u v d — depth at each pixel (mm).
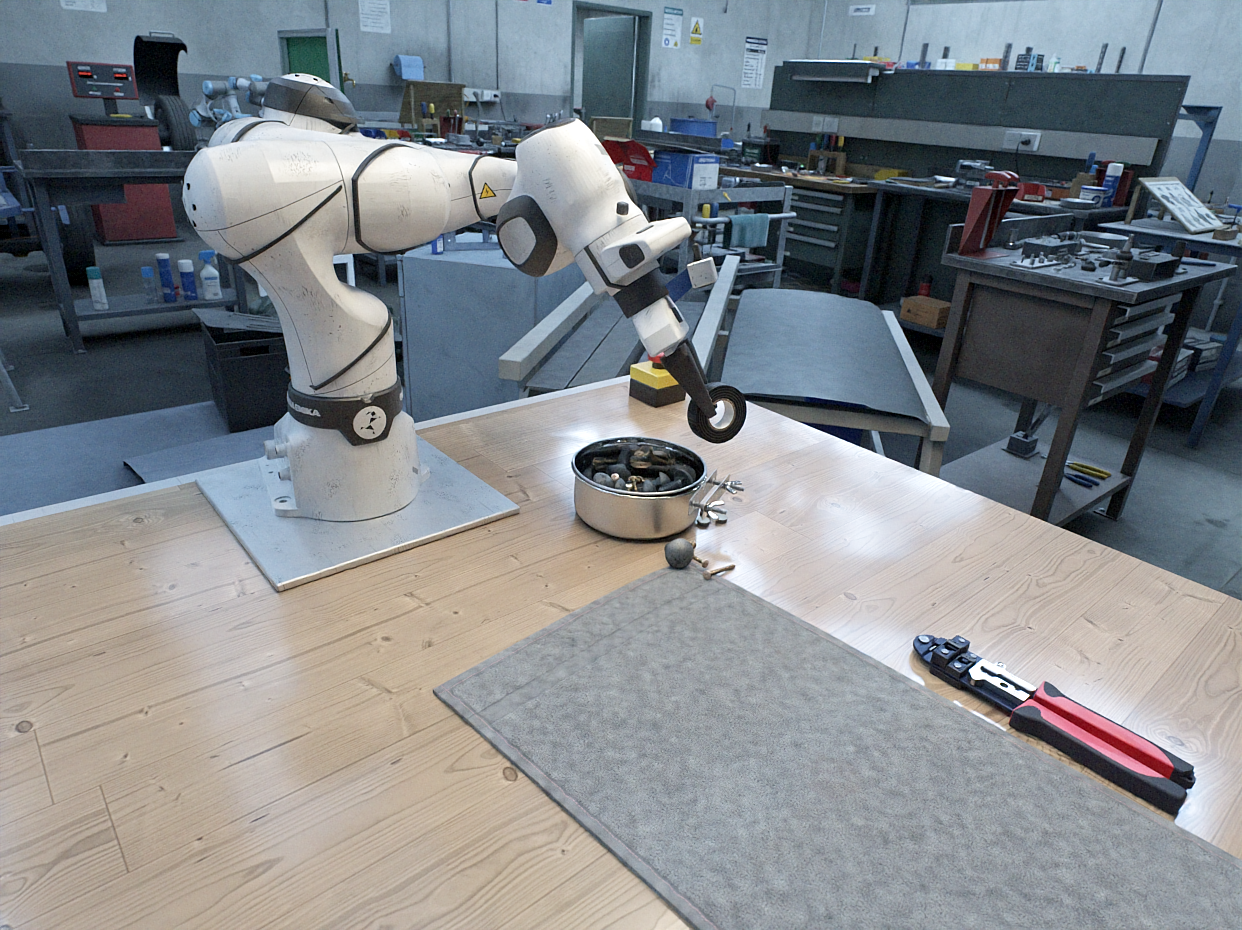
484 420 1185
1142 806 582
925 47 9235
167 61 6216
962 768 605
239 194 706
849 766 600
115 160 3541
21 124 6003
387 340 848
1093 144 3983
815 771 594
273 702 631
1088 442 3464
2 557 790
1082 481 2625
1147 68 8034
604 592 797
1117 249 2437
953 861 529
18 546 809
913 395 1960
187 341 3989
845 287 5183
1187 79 3722
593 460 977
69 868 492
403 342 2519
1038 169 4300
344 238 779
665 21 9334
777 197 3629
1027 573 879
